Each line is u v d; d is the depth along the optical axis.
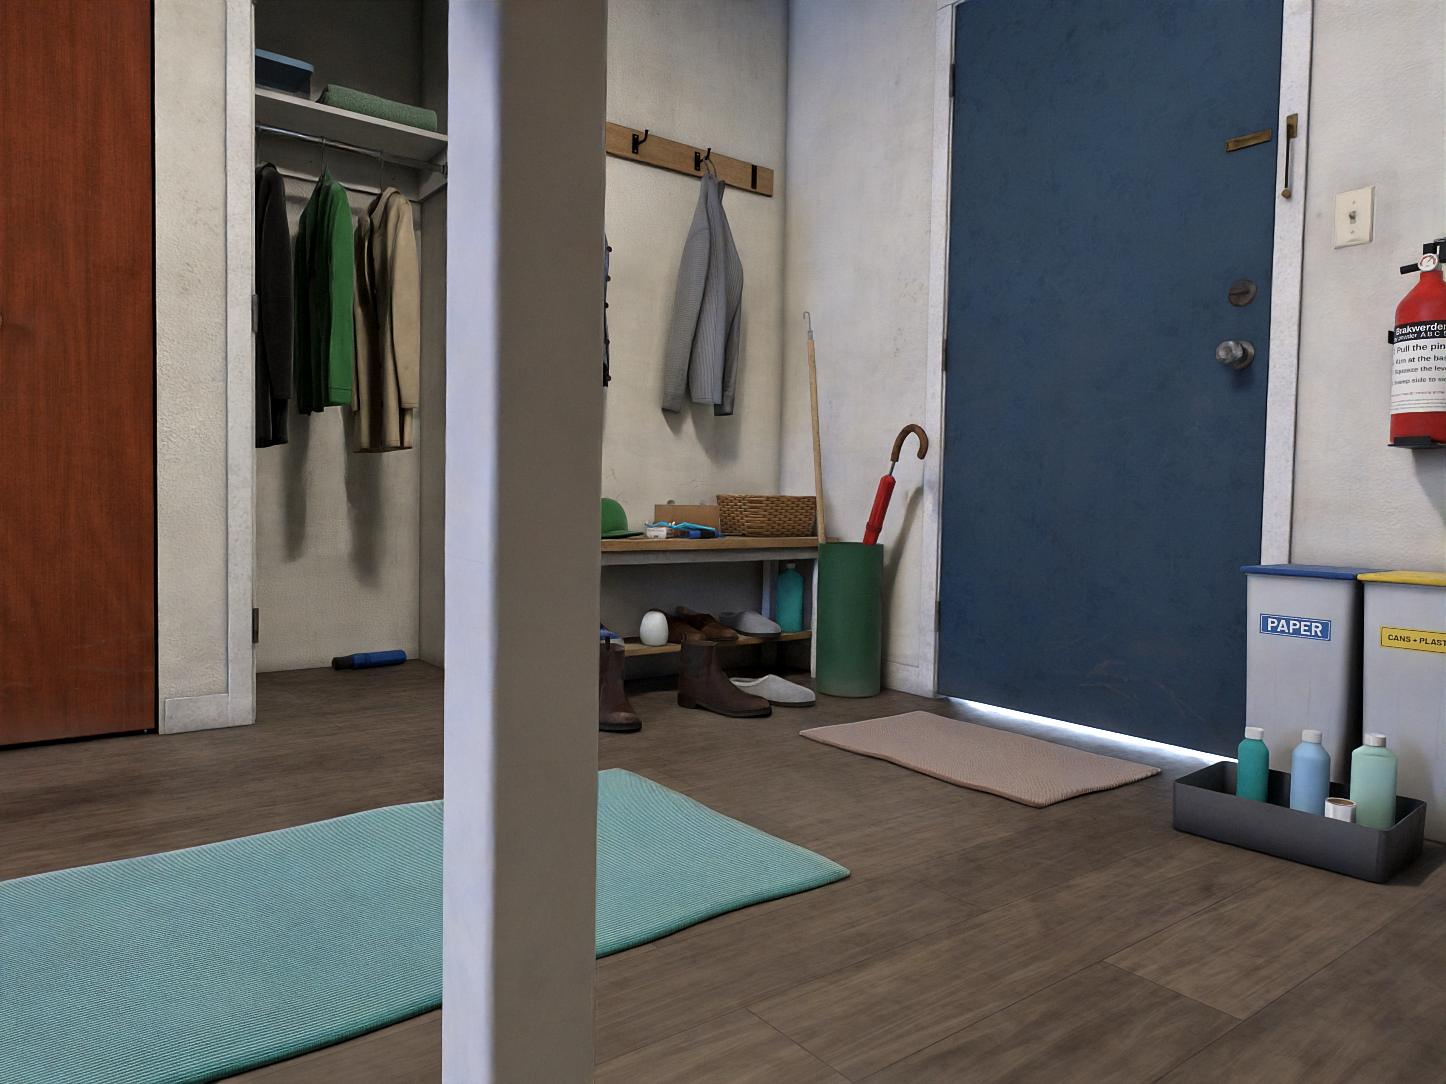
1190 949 1.289
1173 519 2.317
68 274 2.172
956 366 2.832
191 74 2.294
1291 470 2.094
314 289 2.875
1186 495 2.292
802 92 3.349
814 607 3.196
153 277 2.327
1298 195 2.076
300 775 2.003
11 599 2.135
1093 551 2.486
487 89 0.264
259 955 1.213
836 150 3.218
